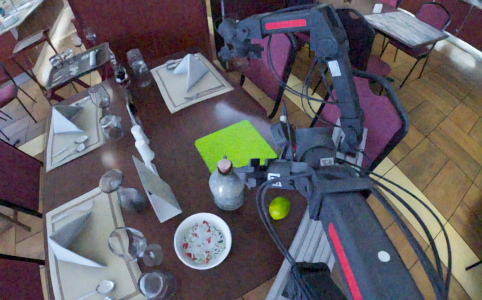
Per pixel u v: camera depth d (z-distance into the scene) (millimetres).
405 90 2109
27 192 846
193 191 671
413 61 2522
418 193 1376
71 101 998
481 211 1219
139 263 538
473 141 1640
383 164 1548
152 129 836
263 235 582
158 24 1545
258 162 427
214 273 524
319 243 521
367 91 749
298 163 350
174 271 527
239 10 1782
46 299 1011
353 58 1449
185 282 510
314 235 535
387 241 181
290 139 365
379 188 1432
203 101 920
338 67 501
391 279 147
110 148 788
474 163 1487
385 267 158
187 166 727
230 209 621
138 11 1388
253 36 592
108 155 768
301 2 1565
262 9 1878
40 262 732
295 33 1994
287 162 392
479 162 1489
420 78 2268
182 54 1185
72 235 558
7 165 792
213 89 961
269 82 1215
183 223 554
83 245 559
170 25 1603
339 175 261
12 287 532
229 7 1716
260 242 570
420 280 1022
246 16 1862
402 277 147
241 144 771
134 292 487
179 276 520
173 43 1737
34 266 679
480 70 2519
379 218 1297
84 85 1438
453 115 1866
